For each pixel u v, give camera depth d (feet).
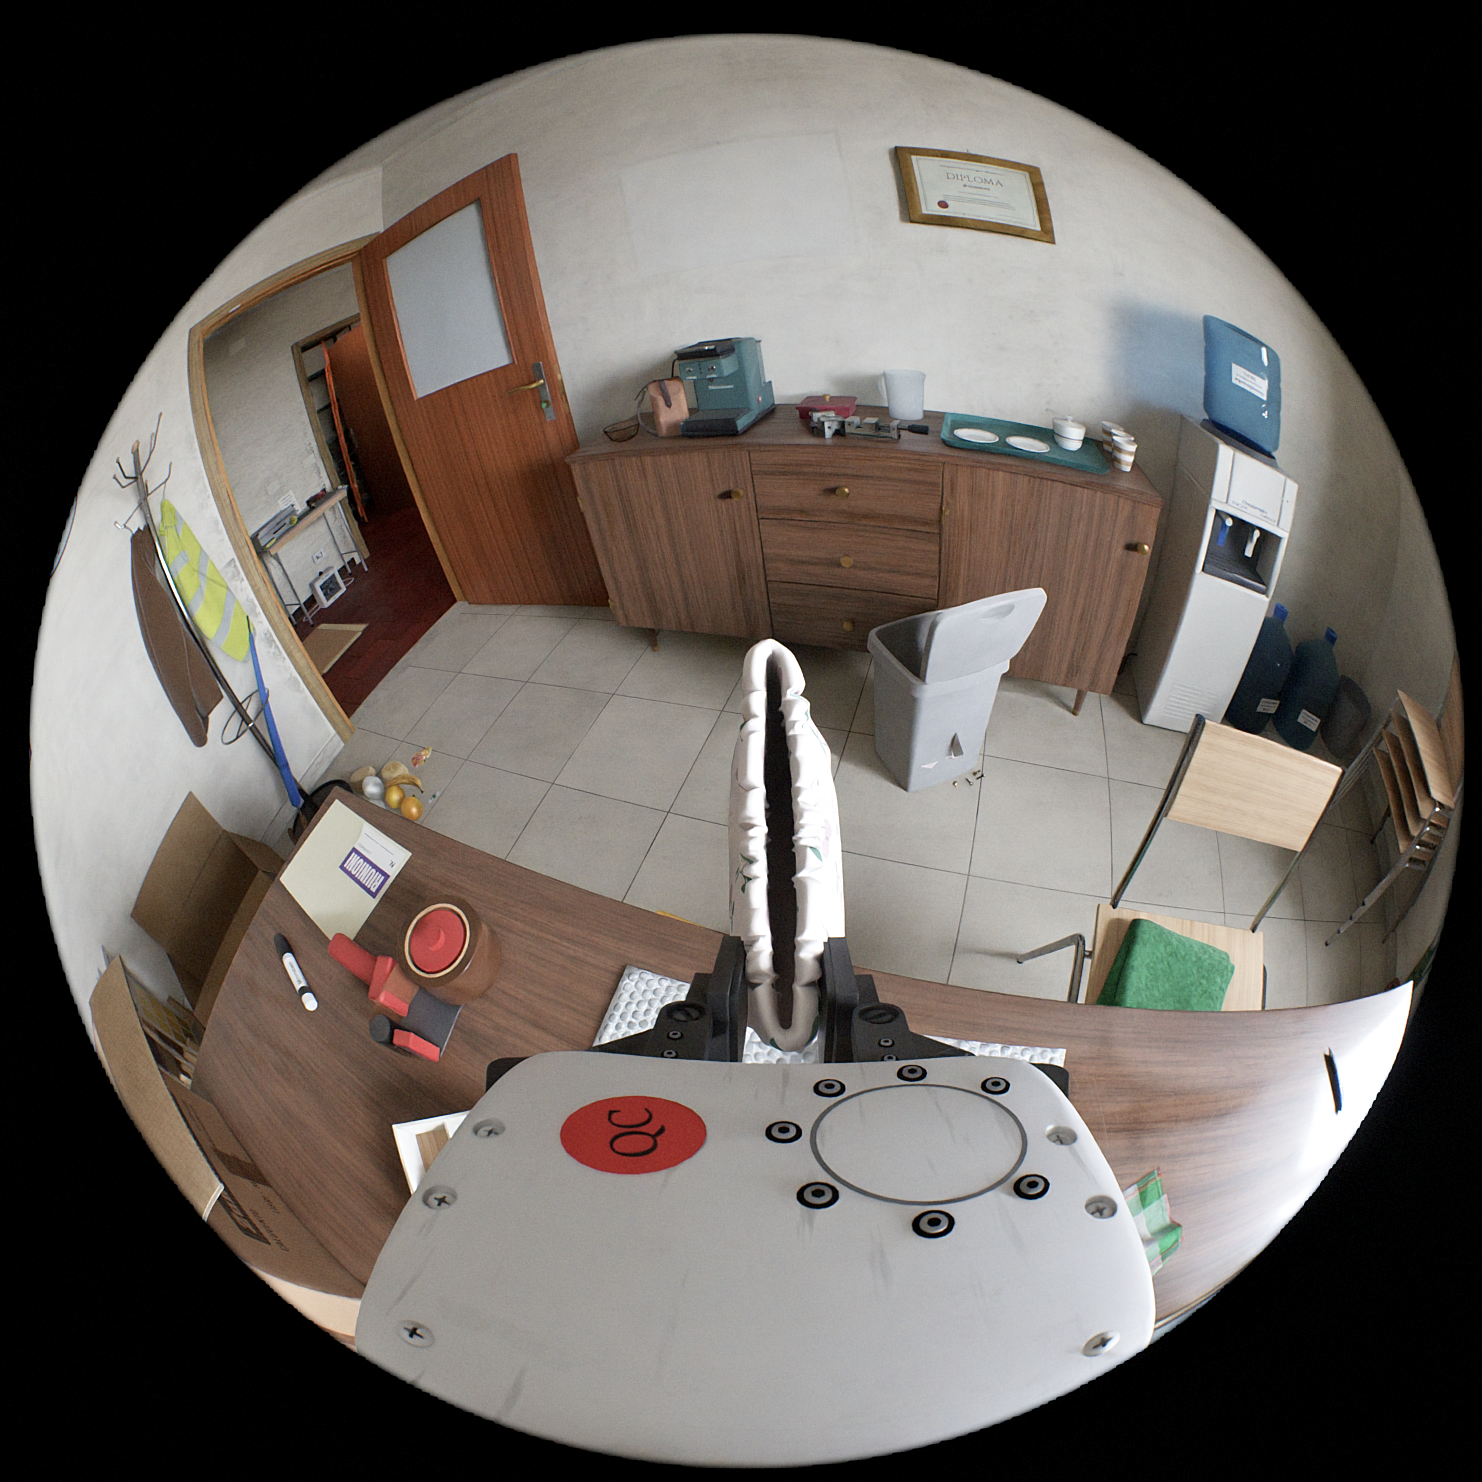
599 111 2.298
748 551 5.080
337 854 2.066
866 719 5.624
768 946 0.487
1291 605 4.037
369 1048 1.453
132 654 2.900
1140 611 5.312
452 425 5.907
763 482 4.494
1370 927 2.508
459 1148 0.187
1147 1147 0.951
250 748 5.035
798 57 1.253
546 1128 0.213
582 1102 0.240
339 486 9.381
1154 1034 1.194
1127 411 3.780
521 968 1.664
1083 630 4.351
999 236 2.946
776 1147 0.206
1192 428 3.135
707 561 5.314
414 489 7.073
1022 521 3.898
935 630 3.326
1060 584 4.146
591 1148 0.199
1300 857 1.747
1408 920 1.754
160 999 3.067
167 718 3.635
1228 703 4.288
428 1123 1.182
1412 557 1.615
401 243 3.549
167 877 3.574
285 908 1.883
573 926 1.757
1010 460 3.622
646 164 3.102
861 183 2.941
